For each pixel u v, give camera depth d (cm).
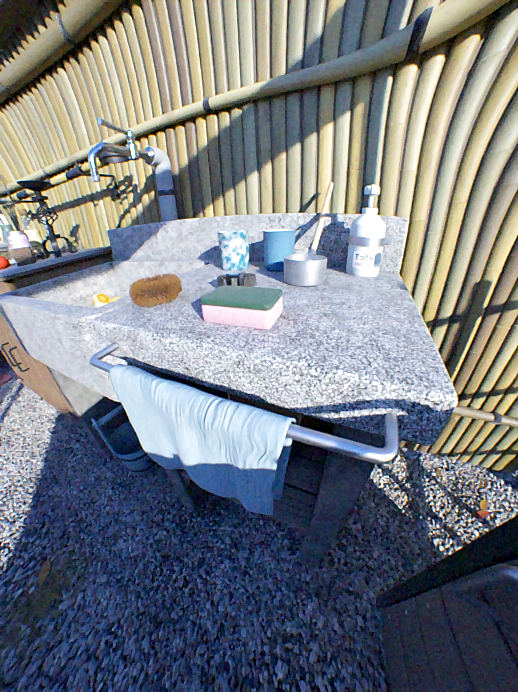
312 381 21.1
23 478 88.1
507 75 38.2
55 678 47.0
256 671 45.5
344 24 42.7
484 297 55.8
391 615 43.6
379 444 27.6
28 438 105.4
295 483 61.1
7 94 86.3
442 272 58.4
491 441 74.2
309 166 59.4
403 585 42.9
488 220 47.8
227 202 74.4
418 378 18.4
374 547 65.6
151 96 64.6
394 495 79.9
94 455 99.3
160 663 47.0
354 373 19.6
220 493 28.3
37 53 71.0
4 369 165.1
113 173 86.1
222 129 62.5
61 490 83.1
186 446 24.2
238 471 22.9
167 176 71.2
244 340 25.3
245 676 45.8
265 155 62.3
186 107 60.6
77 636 50.6
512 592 22.1
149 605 55.0
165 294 36.1
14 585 58.7
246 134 60.8
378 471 89.7
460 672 27.1
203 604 55.4
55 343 45.6
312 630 50.0
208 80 56.3
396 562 61.1
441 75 40.8
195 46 53.7
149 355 30.2
